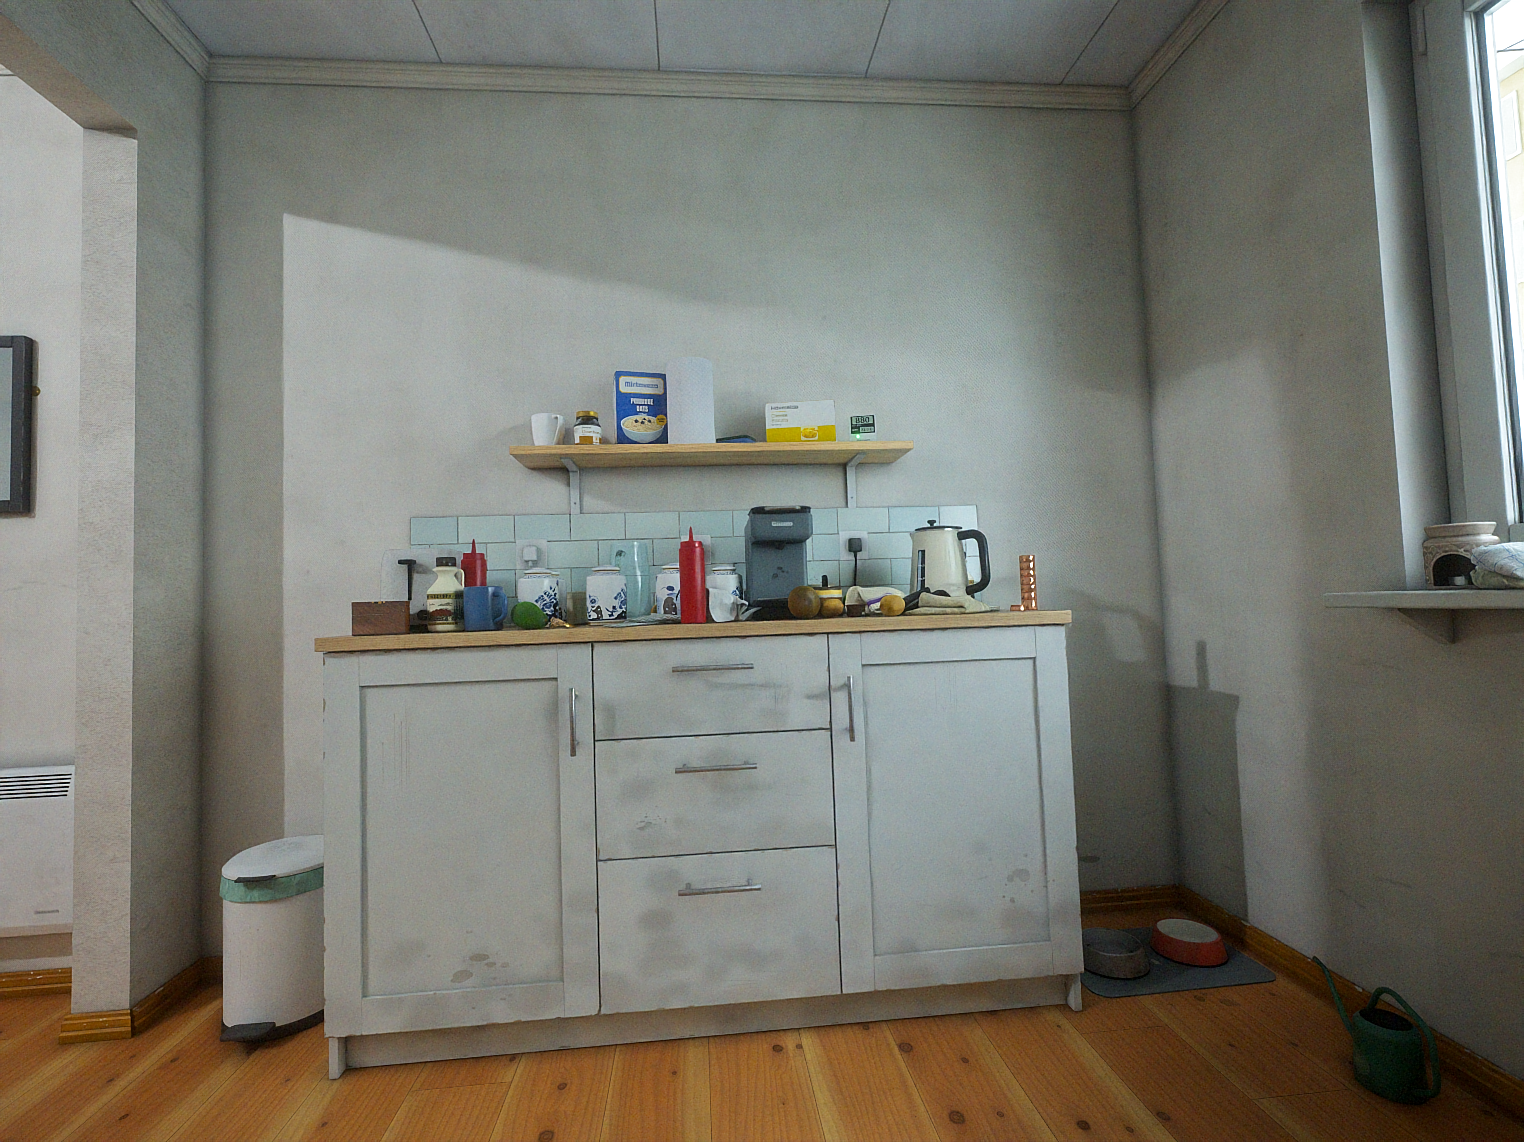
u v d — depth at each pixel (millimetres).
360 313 1957
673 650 1506
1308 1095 1284
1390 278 1428
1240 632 1825
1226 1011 1547
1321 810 1602
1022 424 2114
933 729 1556
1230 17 1797
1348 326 1502
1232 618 1851
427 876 1445
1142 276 2173
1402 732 1413
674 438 1858
